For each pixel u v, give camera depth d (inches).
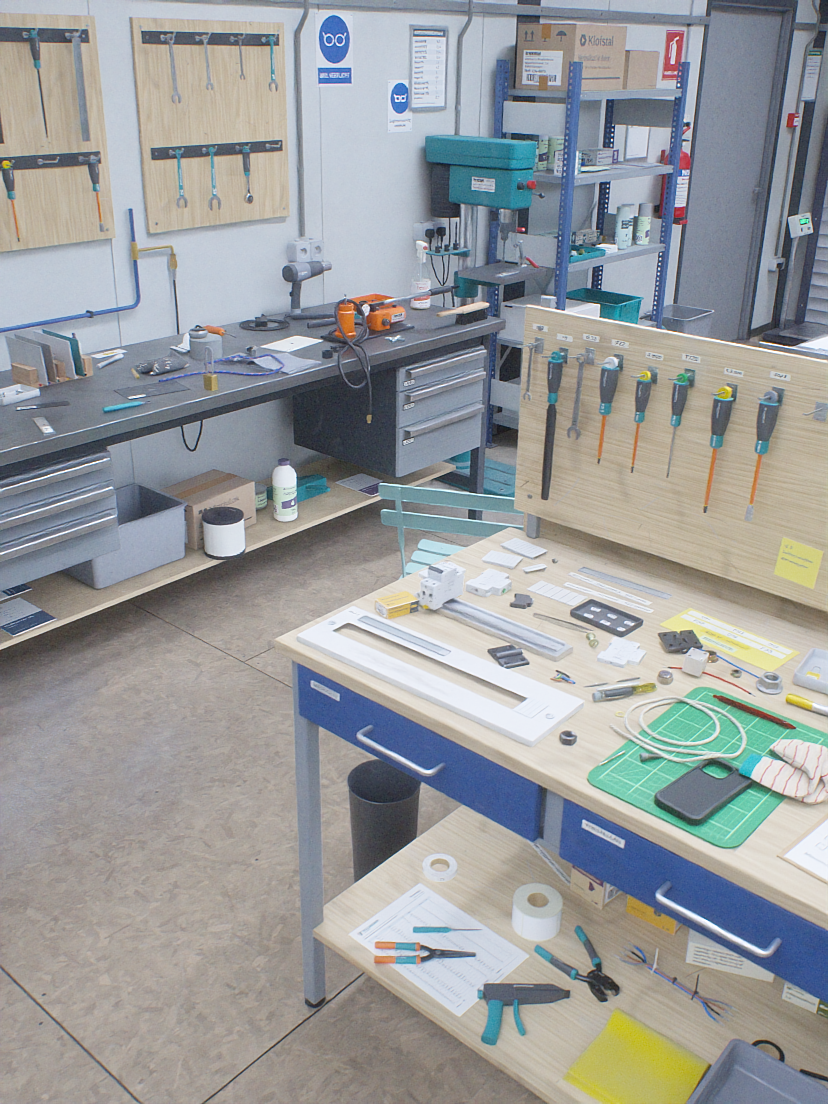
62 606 136.53
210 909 101.74
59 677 138.39
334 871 106.69
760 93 276.18
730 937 56.47
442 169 185.28
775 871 56.35
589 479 87.72
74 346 133.90
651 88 208.78
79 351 133.56
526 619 80.81
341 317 154.93
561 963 83.85
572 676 73.56
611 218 228.60
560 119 188.63
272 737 127.14
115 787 118.16
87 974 94.43
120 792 117.39
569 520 90.32
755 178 287.37
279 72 159.68
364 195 180.47
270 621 152.69
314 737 80.80
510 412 221.12
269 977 94.44
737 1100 73.93
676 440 81.39
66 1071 85.51
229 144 156.56
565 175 190.33
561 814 65.22
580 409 86.24
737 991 82.66
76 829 111.77
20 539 118.59
